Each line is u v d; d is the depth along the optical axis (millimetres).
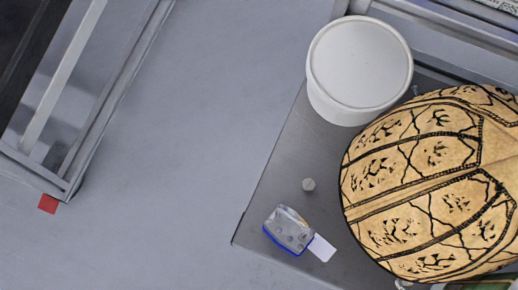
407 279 524
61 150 1249
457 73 698
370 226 492
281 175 638
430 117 445
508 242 427
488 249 431
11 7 1054
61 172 1195
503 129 429
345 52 601
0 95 936
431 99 468
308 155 645
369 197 482
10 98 989
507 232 419
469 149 422
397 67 598
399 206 453
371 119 644
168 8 1333
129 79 1270
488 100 443
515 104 445
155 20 1297
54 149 1249
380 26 611
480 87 455
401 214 453
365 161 493
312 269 610
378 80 593
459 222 422
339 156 645
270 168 640
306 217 625
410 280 524
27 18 1050
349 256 614
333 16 643
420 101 479
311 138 651
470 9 562
